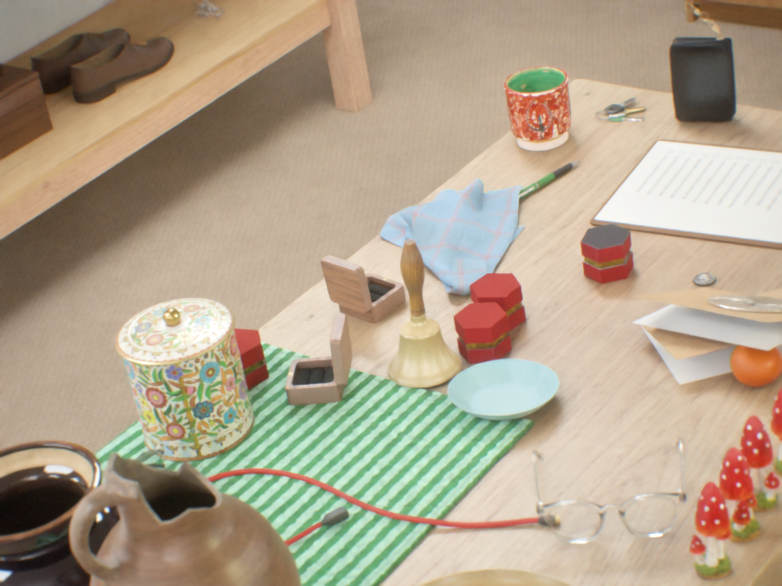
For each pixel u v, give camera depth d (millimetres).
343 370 1996
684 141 2412
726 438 1864
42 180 3697
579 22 4660
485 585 1702
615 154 2418
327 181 4133
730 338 1943
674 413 1913
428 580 1749
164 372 1909
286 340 2153
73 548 1482
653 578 1701
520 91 2484
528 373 1999
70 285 3910
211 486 1531
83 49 4069
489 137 4193
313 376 2044
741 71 4279
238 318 3687
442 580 1701
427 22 4812
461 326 2032
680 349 1968
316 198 4072
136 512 1470
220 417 1952
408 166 4134
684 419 1902
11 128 3781
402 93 4466
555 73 2466
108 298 3838
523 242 2261
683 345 1977
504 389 1990
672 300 2004
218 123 4484
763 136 2396
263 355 2066
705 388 1942
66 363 3644
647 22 4595
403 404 1997
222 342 1919
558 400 1965
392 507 1846
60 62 4017
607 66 4415
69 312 3814
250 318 3680
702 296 2041
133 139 3876
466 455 1901
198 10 4298
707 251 2176
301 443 1965
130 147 3874
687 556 1720
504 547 1772
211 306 1970
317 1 4256
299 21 4220
